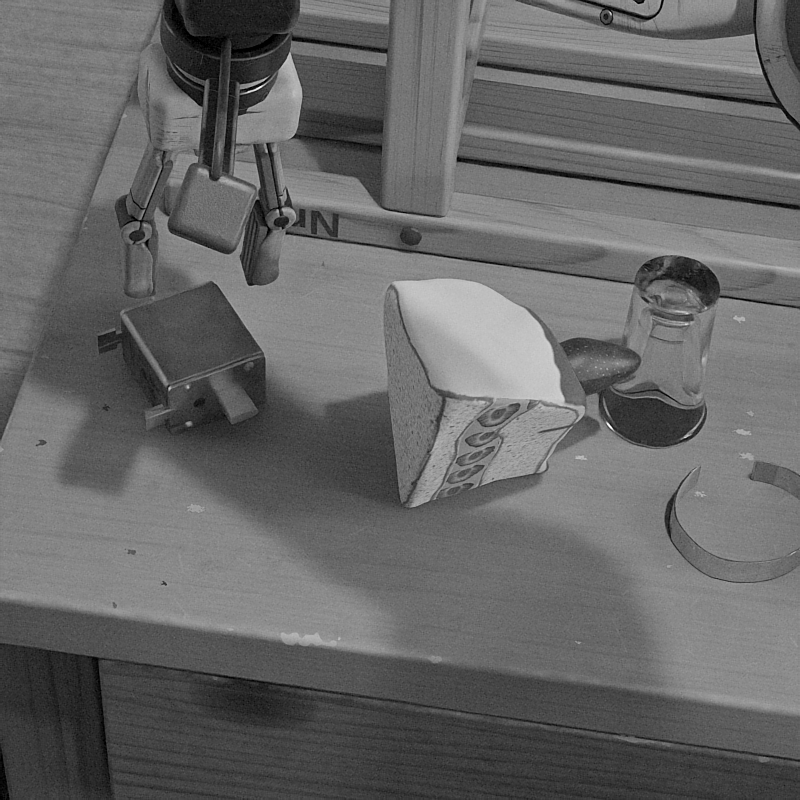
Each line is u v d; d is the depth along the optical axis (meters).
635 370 0.816
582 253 0.925
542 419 0.779
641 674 0.787
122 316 0.866
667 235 0.925
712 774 0.820
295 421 0.868
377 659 0.792
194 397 0.849
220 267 0.930
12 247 1.482
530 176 0.983
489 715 0.816
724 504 0.848
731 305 0.929
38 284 1.505
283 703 0.826
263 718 0.836
